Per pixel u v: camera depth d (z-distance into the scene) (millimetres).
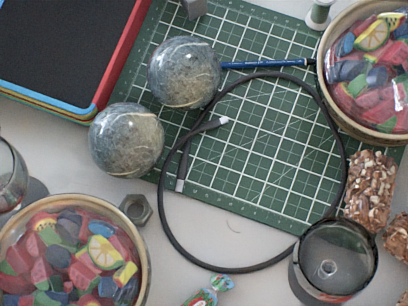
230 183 901
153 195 904
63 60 905
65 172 914
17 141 926
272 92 927
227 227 892
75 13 919
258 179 901
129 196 888
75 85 897
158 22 954
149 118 858
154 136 854
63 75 900
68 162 917
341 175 895
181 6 958
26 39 912
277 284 875
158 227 895
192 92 866
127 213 900
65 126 928
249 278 877
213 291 863
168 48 869
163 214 892
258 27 948
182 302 873
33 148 923
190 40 875
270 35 945
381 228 859
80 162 917
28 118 932
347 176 899
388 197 856
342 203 892
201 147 913
